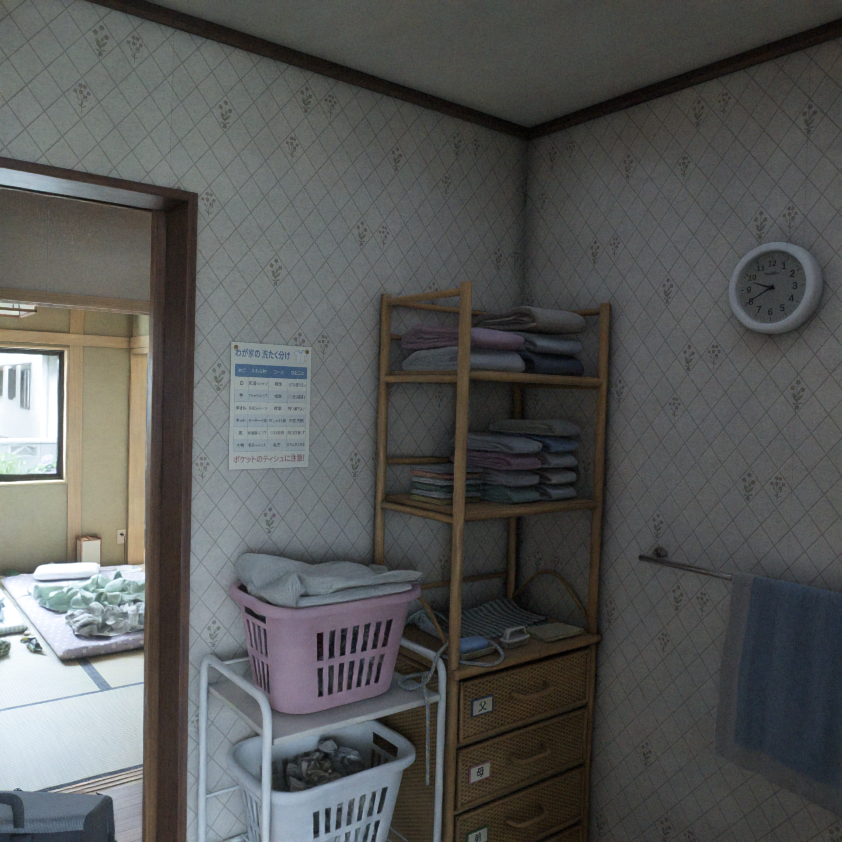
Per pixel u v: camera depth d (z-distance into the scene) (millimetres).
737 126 1764
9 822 1765
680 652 1883
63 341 6143
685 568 1793
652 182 1951
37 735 3297
